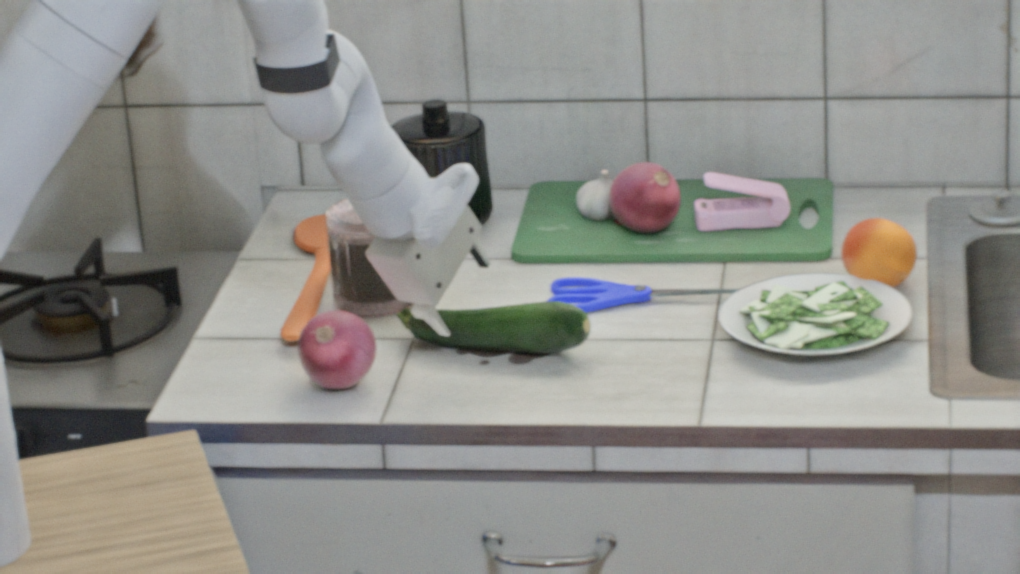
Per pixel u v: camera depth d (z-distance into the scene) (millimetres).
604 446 2490
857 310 2628
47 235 3157
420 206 2479
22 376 2759
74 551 2315
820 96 2950
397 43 2994
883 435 2445
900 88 2933
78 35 2143
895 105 2942
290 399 2574
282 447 2541
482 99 3008
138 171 3105
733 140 2986
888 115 2948
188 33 3025
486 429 2500
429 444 2516
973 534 2518
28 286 2958
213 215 3115
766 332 2592
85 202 3132
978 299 2846
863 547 2514
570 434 2490
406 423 2510
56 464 2468
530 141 3021
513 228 2928
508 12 2961
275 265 2876
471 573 2586
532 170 3035
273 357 2664
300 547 2601
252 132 3065
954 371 2532
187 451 2476
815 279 2708
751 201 2868
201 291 2930
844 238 2845
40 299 2837
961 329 2616
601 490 2528
